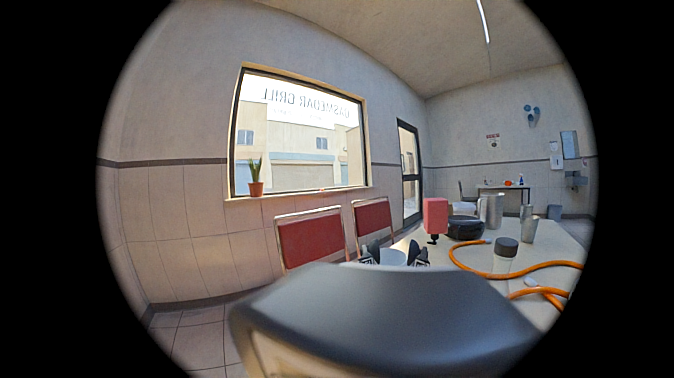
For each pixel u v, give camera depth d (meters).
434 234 0.459
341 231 0.762
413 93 3.022
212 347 0.347
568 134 0.884
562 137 1.010
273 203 1.111
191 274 0.629
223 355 0.330
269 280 1.022
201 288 0.654
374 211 1.013
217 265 0.776
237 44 0.823
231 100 0.877
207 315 0.566
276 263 1.082
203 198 0.767
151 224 0.484
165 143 0.573
